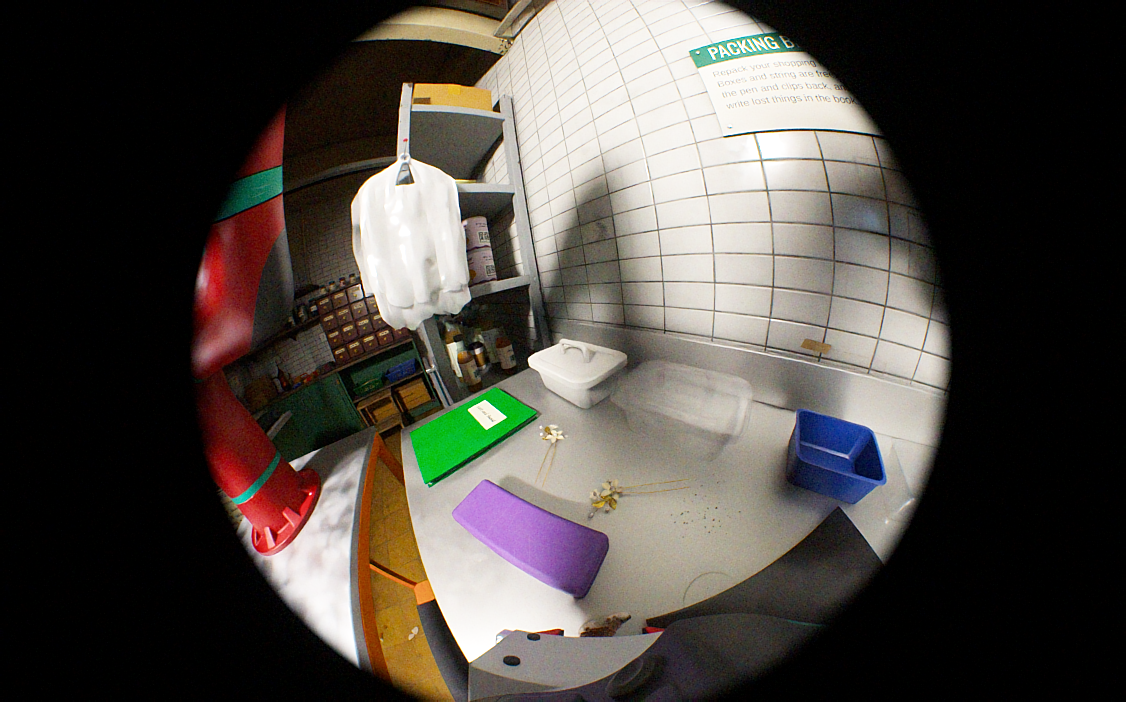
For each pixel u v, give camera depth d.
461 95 0.320
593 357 0.381
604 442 0.278
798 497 0.112
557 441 0.293
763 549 0.089
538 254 0.612
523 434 0.316
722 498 0.156
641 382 0.405
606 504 0.189
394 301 0.344
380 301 0.324
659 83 0.170
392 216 0.294
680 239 0.311
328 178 0.576
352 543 0.104
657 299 0.392
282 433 0.377
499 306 0.964
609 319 0.505
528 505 0.169
